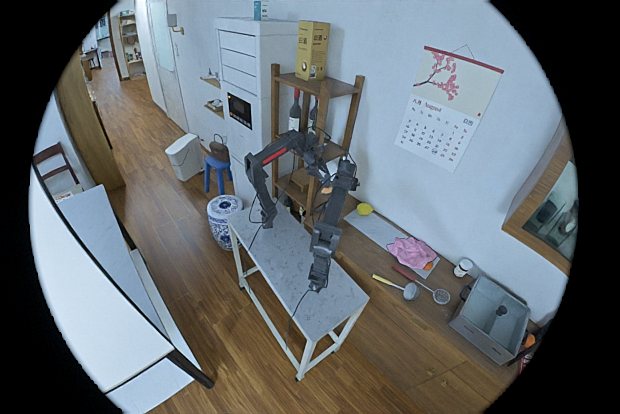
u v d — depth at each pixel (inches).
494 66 29.57
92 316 19.56
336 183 33.61
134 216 93.90
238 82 57.50
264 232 50.81
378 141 49.94
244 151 69.68
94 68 289.68
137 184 109.02
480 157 36.50
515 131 31.12
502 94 30.43
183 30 93.92
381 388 56.88
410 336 43.32
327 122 58.21
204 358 59.16
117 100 191.17
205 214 98.24
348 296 41.42
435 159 42.29
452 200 43.17
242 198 86.90
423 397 48.23
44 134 65.33
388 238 51.47
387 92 43.83
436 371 41.51
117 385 27.35
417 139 43.27
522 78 27.42
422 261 45.30
